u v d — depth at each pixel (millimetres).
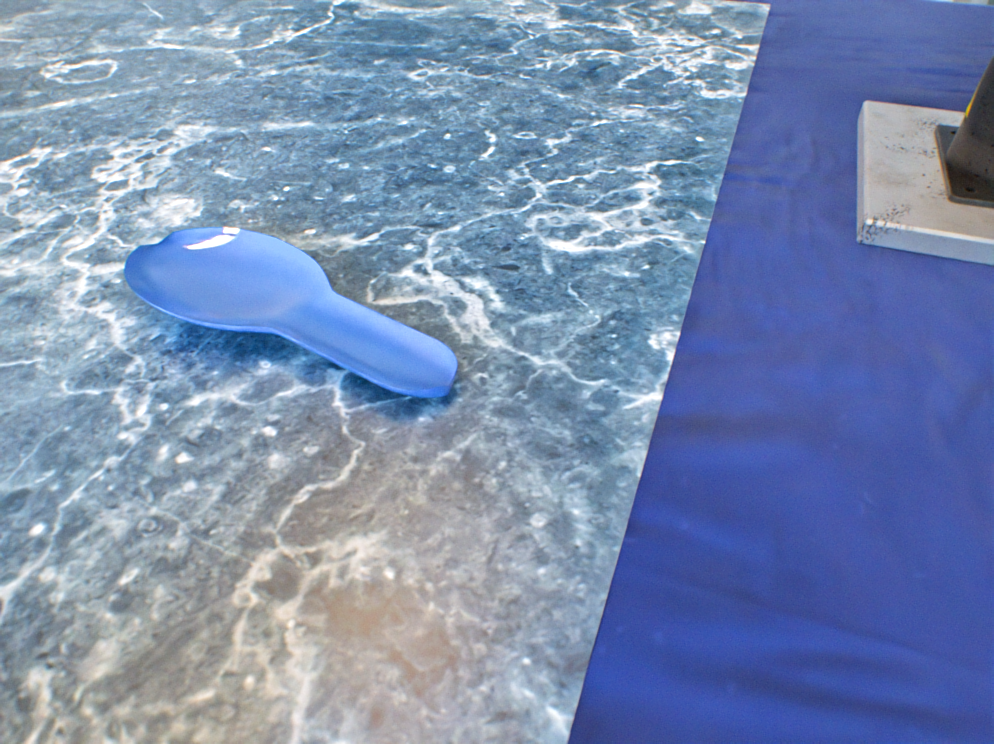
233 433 284
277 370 310
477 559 242
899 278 355
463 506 258
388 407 293
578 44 583
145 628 225
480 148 455
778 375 307
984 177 380
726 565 241
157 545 247
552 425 286
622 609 230
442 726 204
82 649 221
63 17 638
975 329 327
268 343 322
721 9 642
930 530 251
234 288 341
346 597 233
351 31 608
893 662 217
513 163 441
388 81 532
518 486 264
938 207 375
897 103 501
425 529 251
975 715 206
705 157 445
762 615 228
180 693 211
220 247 362
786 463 272
